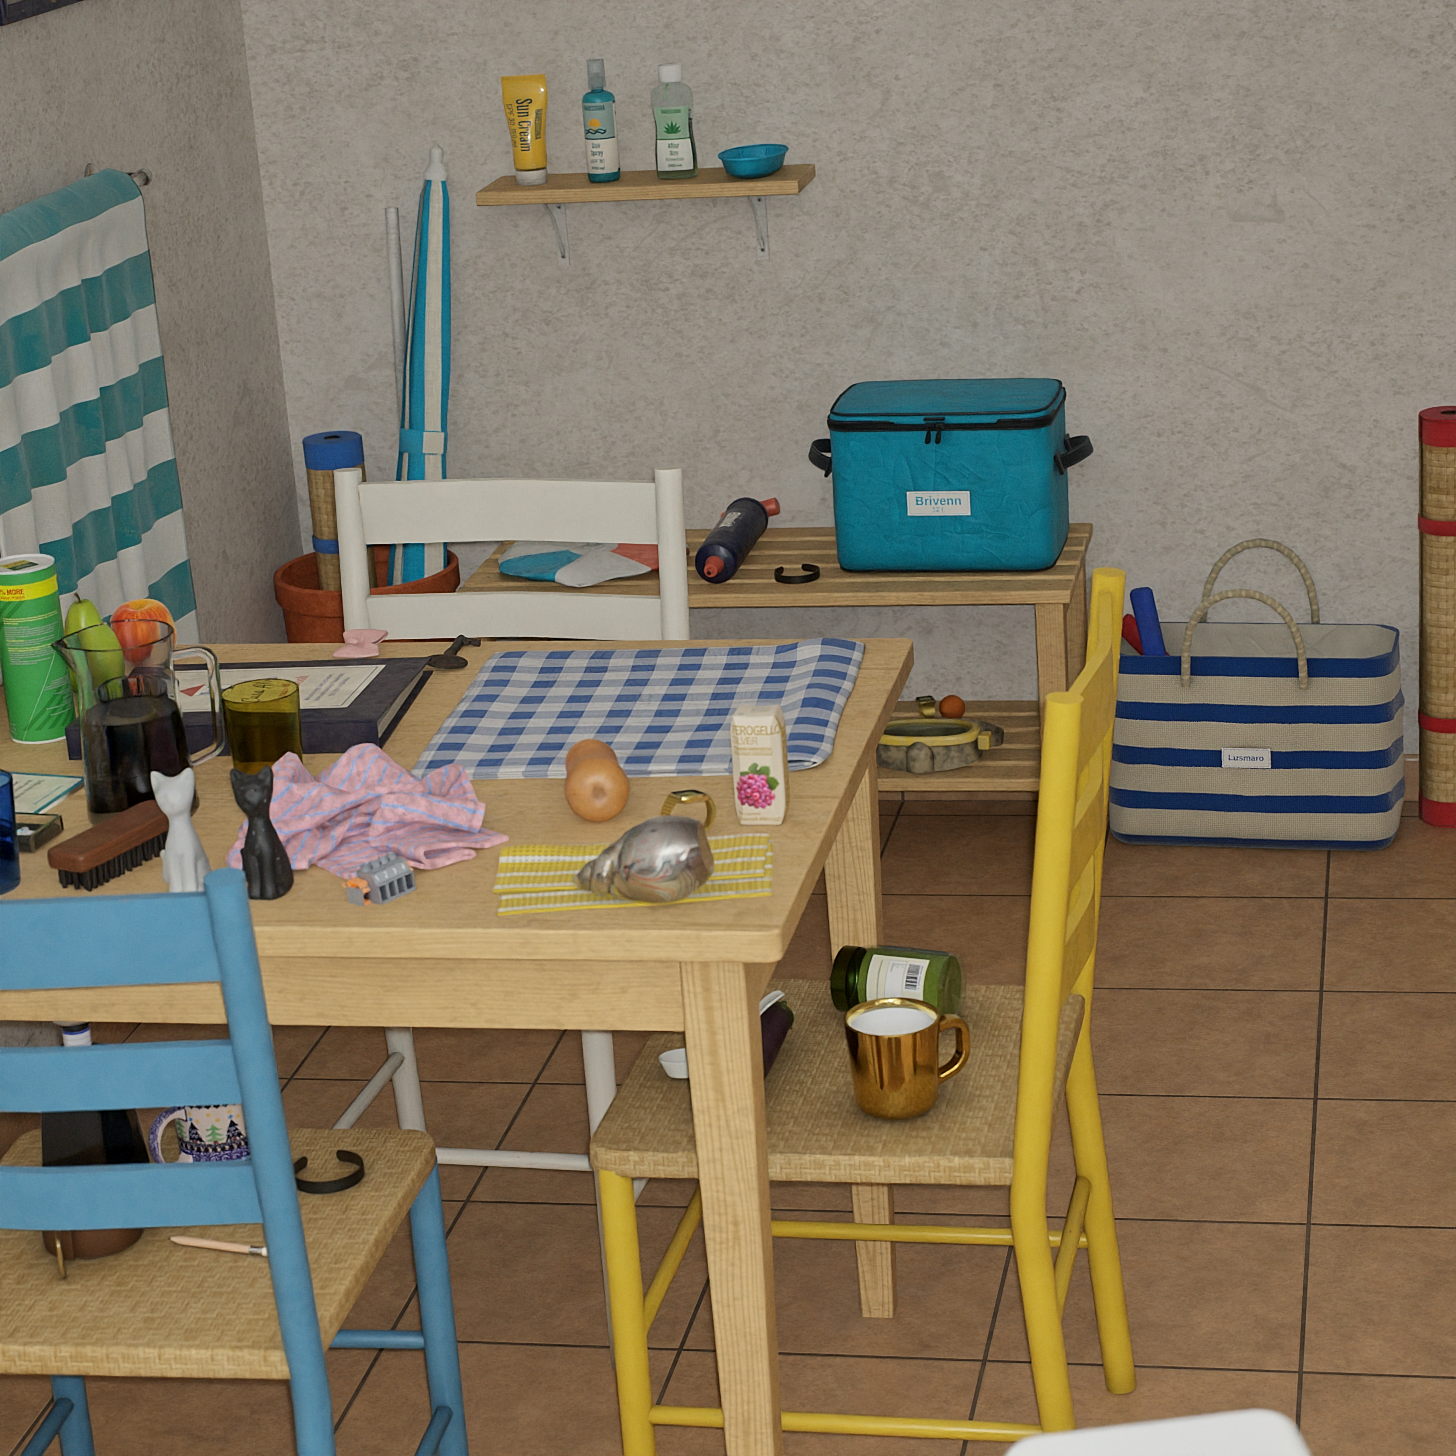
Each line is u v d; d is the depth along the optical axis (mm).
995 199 4770
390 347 5024
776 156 4696
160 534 4319
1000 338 4836
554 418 5011
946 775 4694
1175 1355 3431
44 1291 2779
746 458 4973
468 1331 3585
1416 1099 3971
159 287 4567
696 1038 2728
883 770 4733
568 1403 3423
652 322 4931
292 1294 2616
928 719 4776
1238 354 4777
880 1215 3508
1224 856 4781
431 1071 4250
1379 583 4849
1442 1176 3774
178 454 4637
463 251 4951
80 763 3172
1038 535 4621
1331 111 4637
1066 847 2776
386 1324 3613
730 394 4944
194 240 4700
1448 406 4706
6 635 3207
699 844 2679
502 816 2945
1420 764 4836
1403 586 4843
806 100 4775
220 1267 2798
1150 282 4767
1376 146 4641
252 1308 2724
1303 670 4659
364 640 3446
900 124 4761
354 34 4872
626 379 4968
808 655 3311
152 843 2908
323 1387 2661
